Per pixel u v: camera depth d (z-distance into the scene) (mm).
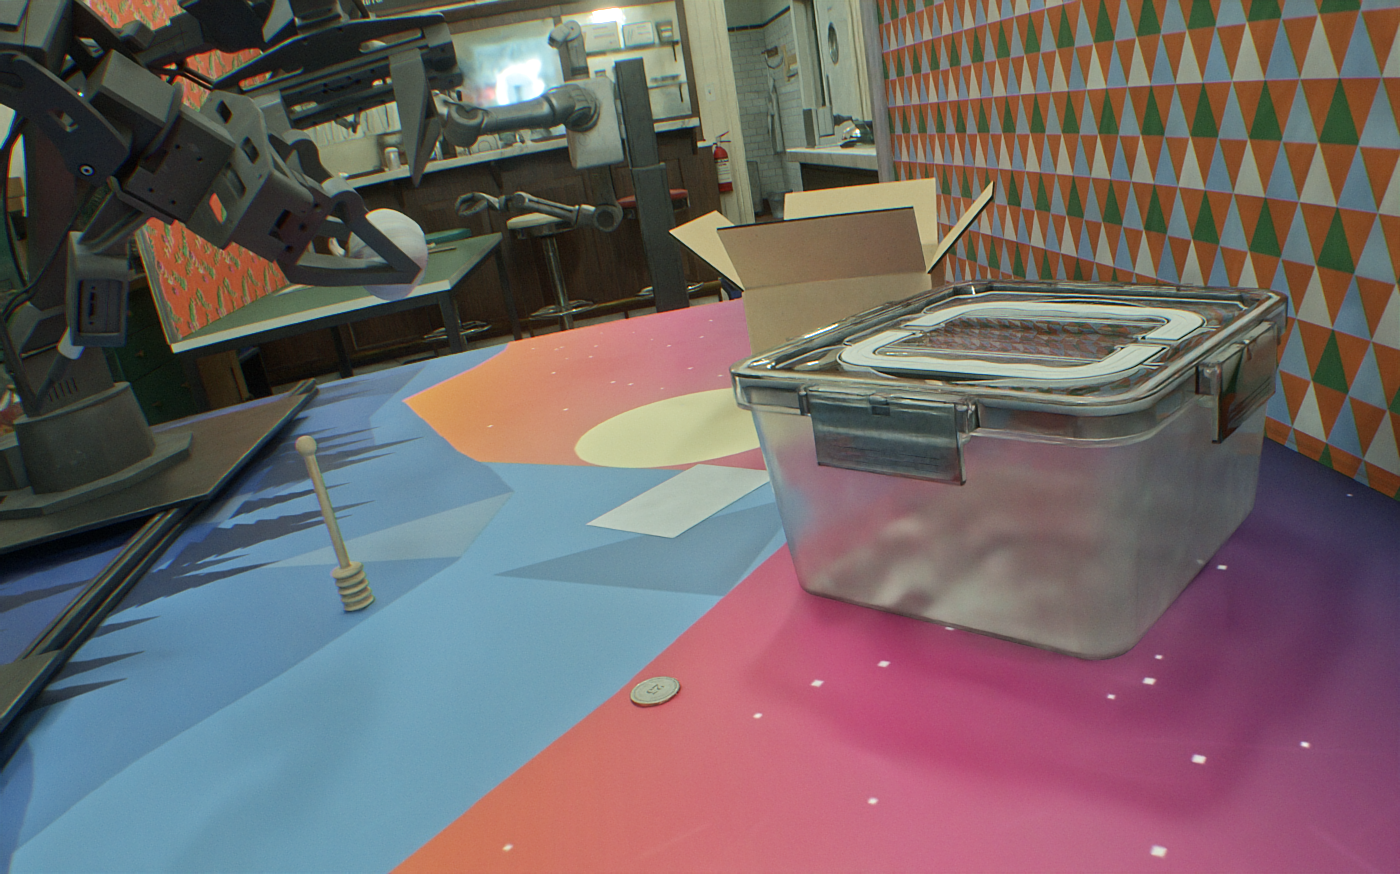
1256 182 638
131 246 3117
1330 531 555
